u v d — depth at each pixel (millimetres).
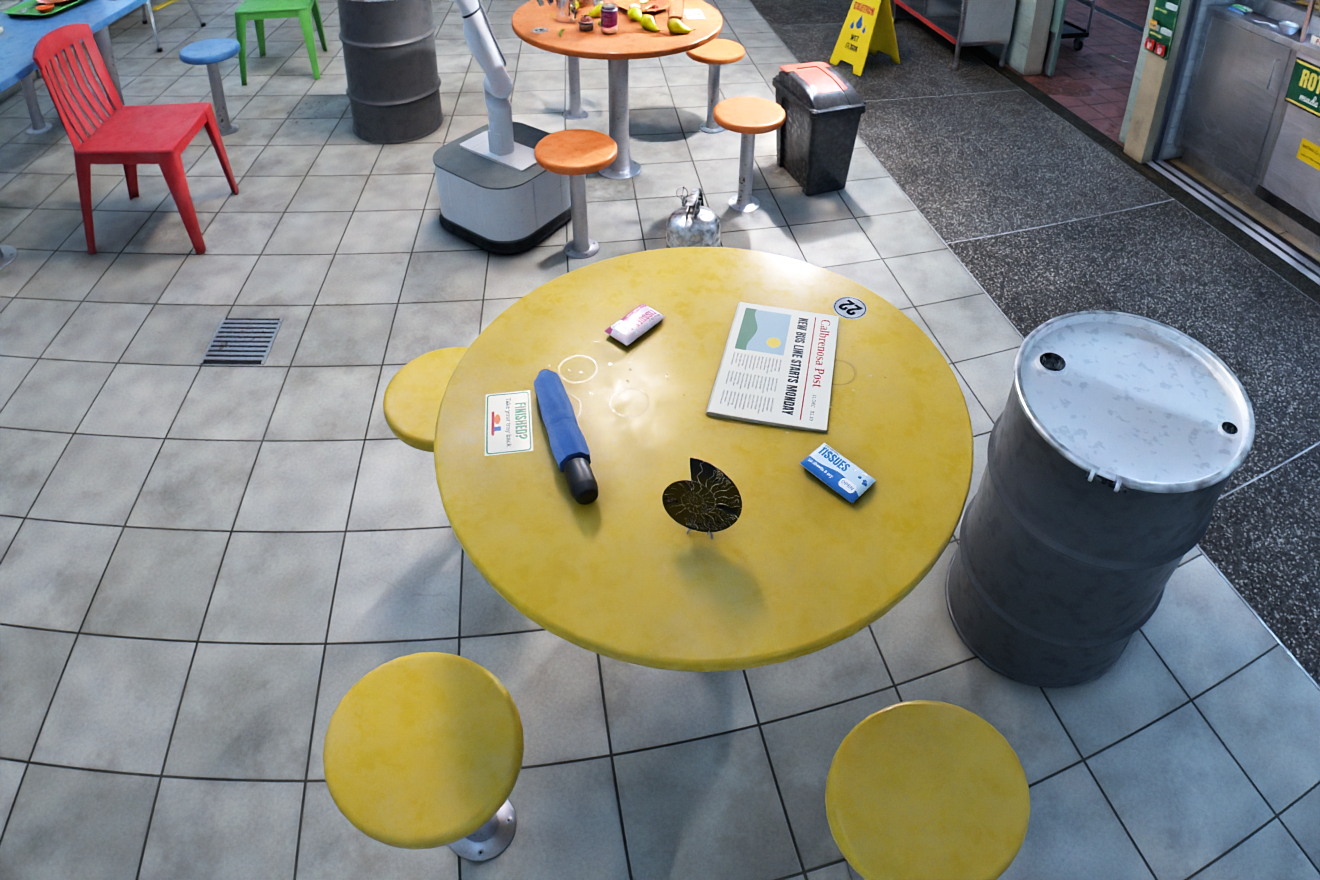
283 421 1601
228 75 3590
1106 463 1041
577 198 2519
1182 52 3517
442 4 5211
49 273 1839
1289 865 737
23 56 1885
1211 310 2461
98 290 1846
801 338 1267
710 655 692
